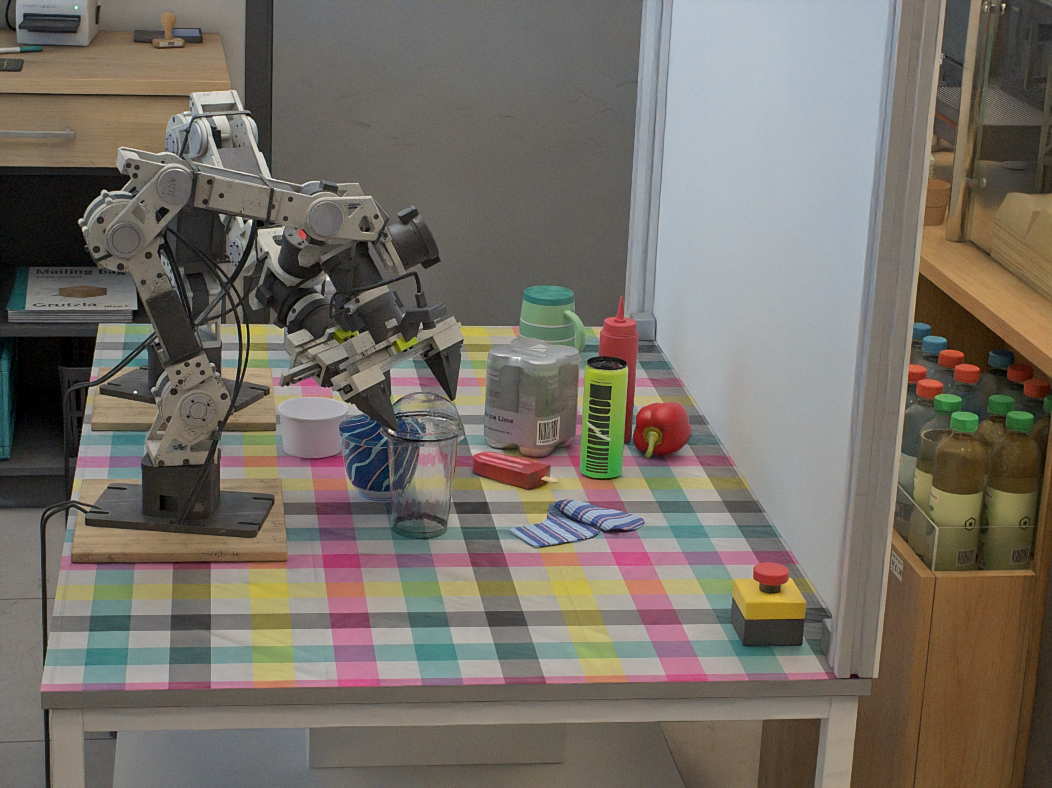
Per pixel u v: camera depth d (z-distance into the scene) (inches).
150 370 126.92
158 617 100.15
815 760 132.24
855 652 97.36
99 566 105.35
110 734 149.95
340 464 120.00
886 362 93.45
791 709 97.85
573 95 205.37
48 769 113.42
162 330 106.13
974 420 113.82
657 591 105.50
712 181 128.53
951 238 132.95
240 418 124.69
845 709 98.19
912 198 91.04
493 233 208.14
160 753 128.53
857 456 94.24
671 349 139.73
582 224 209.23
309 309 112.67
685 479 120.19
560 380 122.68
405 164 204.86
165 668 95.21
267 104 201.22
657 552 110.13
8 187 199.46
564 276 210.49
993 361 124.96
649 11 139.57
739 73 122.09
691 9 134.22
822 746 99.26
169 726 94.30
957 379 122.04
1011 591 115.12
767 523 114.55
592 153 207.31
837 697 97.96
